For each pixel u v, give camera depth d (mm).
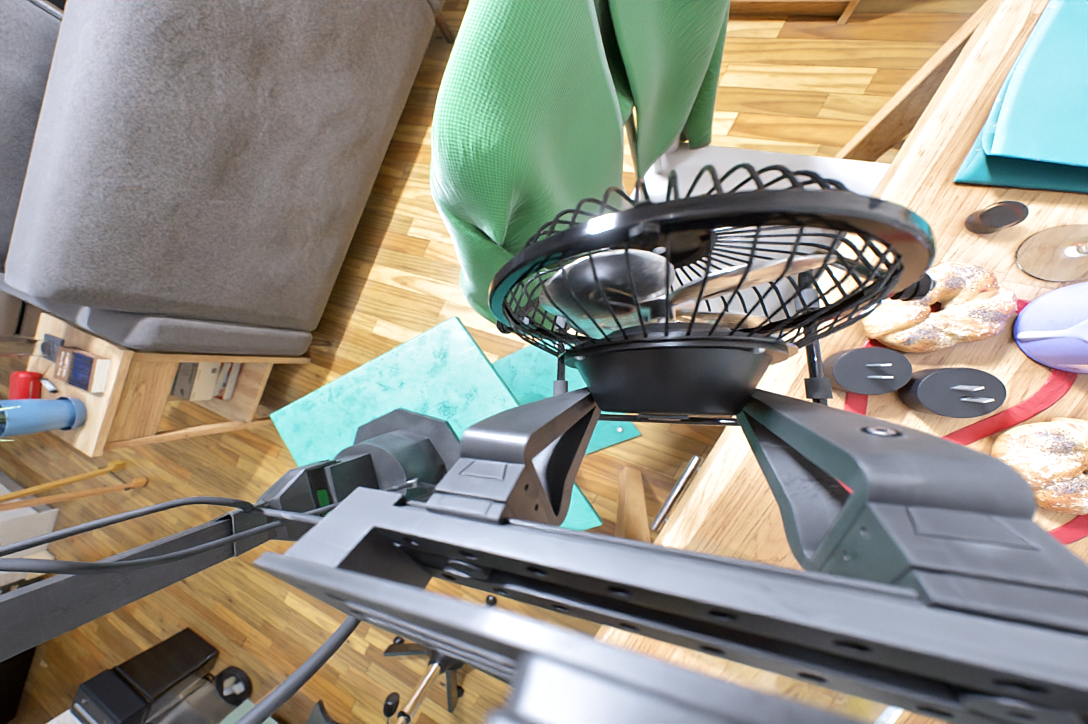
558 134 276
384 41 945
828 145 885
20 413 815
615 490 1057
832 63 880
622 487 890
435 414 464
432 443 456
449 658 1116
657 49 329
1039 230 243
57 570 165
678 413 93
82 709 1318
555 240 72
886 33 847
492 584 72
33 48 602
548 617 1127
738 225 61
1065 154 221
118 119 622
